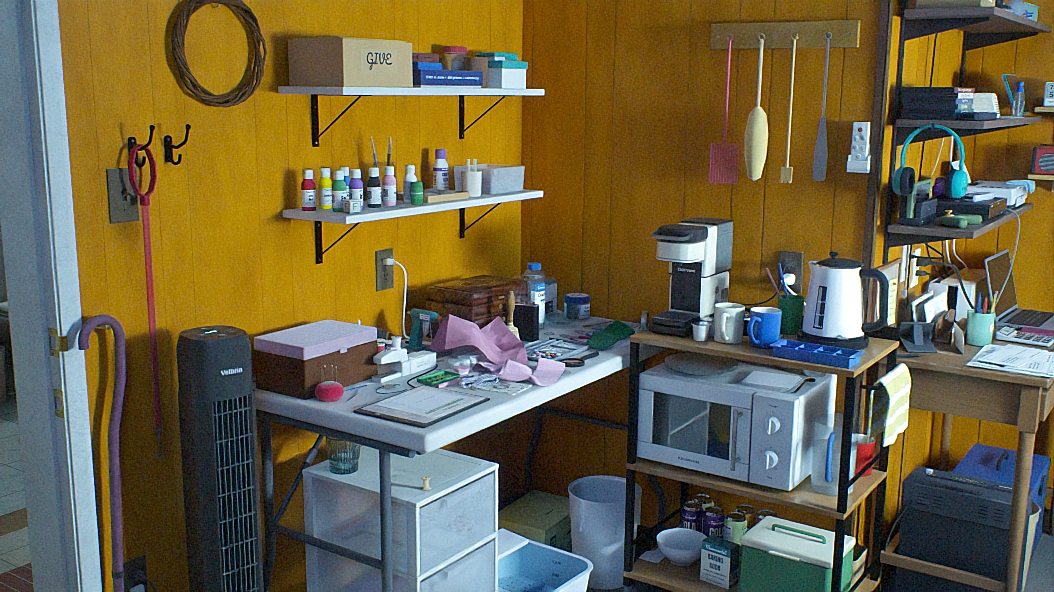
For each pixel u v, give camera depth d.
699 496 3.151
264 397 2.429
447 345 2.733
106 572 2.276
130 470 2.296
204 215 2.380
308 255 2.663
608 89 3.176
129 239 2.226
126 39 2.164
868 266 2.806
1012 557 2.759
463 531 2.562
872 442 2.764
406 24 2.866
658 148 3.112
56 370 2.139
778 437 2.626
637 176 3.167
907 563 2.929
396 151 2.893
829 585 2.626
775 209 2.935
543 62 3.293
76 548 2.207
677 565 2.962
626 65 3.129
